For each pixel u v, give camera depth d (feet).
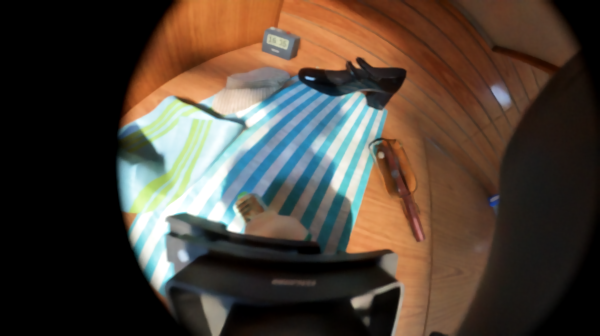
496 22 0.418
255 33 0.742
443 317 0.504
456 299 0.621
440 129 1.560
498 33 0.497
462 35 0.751
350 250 0.487
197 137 0.310
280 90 0.693
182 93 0.332
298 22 0.901
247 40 0.720
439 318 0.493
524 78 0.747
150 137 0.182
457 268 0.785
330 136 0.716
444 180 1.300
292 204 0.458
